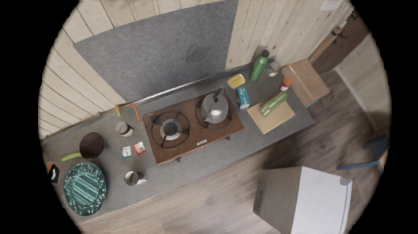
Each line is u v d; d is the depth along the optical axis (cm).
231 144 101.1
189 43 77.0
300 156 191.8
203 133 94.6
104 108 94.8
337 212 92.5
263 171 172.2
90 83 72.1
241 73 121.9
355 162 192.7
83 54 55.9
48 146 90.7
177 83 103.6
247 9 72.6
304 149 195.4
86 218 78.1
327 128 208.4
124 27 55.0
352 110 222.7
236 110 110.1
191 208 163.4
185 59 86.3
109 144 95.6
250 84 118.8
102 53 60.1
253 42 98.1
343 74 239.1
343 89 235.9
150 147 97.0
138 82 86.5
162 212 159.7
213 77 113.7
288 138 199.4
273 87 119.2
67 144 92.9
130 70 76.0
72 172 83.8
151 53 72.4
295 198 97.7
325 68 220.4
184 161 95.4
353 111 222.2
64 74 59.0
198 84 113.7
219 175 177.9
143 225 153.2
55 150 90.5
